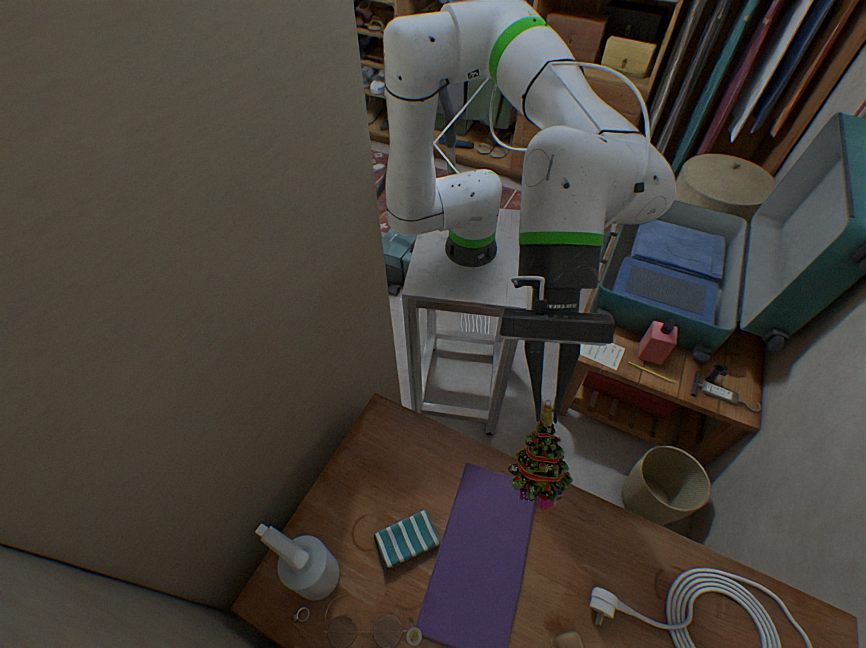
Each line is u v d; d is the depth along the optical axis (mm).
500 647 704
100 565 527
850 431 991
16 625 284
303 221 640
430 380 2000
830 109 1848
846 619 726
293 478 909
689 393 1462
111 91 359
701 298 1563
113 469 494
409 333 1366
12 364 365
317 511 839
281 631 723
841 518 918
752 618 726
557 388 584
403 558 769
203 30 408
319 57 552
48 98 323
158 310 473
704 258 1740
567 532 812
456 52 776
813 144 1489
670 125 2321
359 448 915
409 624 728
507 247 1342
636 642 710
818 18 1863
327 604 746
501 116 2774
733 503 1370
